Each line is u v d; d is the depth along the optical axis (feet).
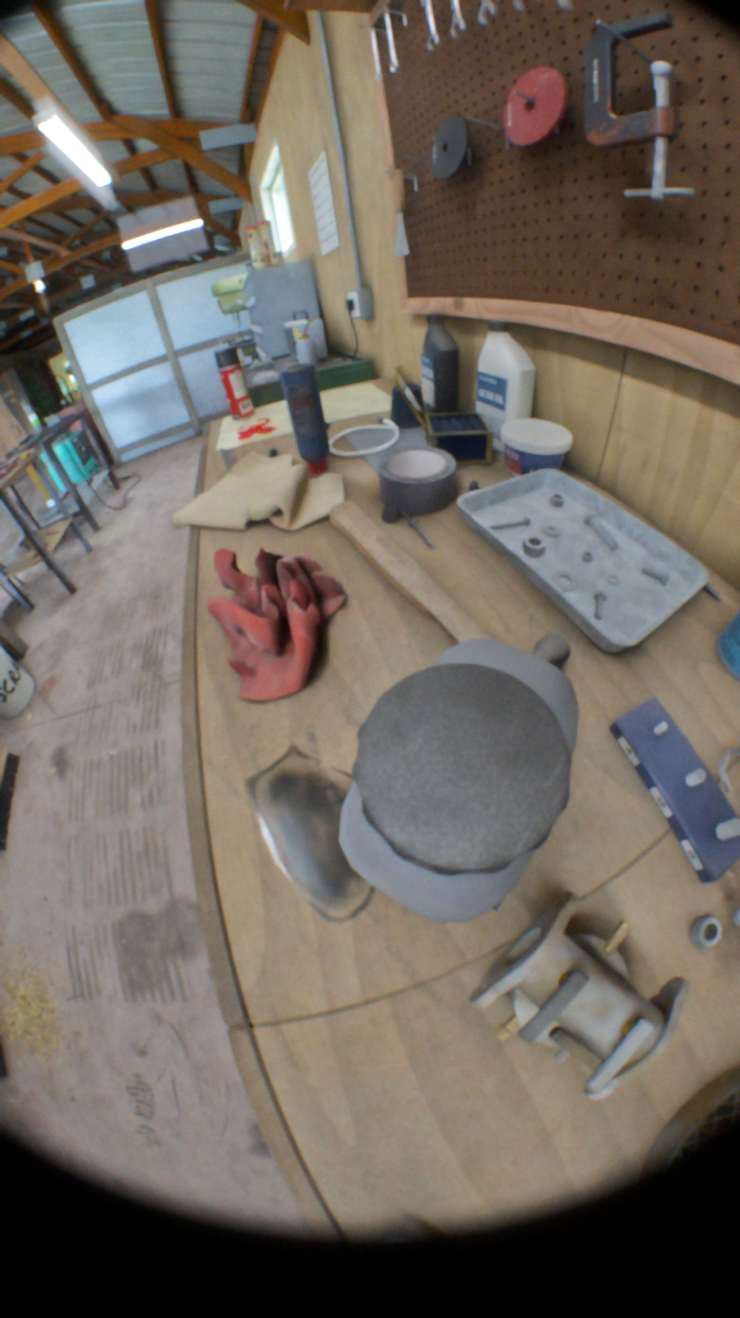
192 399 11.719
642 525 1.156
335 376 3.558
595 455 1.531
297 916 0.557
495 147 0.998
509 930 0.487
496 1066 0.282
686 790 0.553
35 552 5.755
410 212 1.851
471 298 1.767
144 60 2.191
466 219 1.464
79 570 6.975
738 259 0.500
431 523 1.466
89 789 3.372
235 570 1.188
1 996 1.229
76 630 5.512
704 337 0.737
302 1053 0.337
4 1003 1.178
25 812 3.056
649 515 1.335
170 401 11.446
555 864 0.564
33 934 1.945
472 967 0.446
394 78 1.098
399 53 0.904
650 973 0.336
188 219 11.009
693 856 0.462
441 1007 0.395
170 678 4.564
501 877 0.190
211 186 10.120
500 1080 0.256
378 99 1.324
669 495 1.200
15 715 4.169
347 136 2.029
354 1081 0.290
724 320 0.652
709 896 0.400
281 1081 0.287
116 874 2.647
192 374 11.149
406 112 1.256
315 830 0.695
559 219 0.997
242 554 1.479
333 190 2.820
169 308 9.400
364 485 1.771
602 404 1.371
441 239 1.739
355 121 1.801
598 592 1.011
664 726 0.643
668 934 0.381
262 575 1.154
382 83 1.191
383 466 1.532
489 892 0.196
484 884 0.183
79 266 22.221
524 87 0.583
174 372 10.760
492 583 1.177
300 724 0.897
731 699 0.705
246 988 0.440
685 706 0.737
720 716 0.684
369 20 0.768
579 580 1.112
